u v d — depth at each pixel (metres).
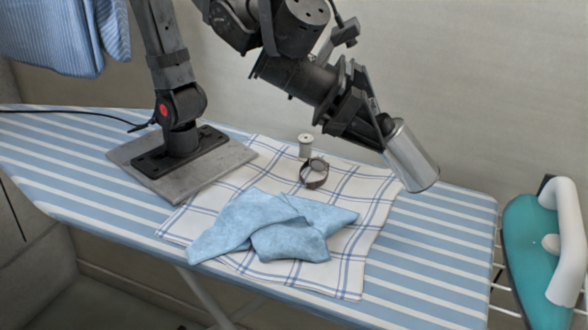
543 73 0.792
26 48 1.123
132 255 1.621
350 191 0.895
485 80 0.836
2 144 0.959
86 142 0.979
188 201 0.850
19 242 1.530
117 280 1.733
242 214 0.778
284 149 0.993
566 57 0.766
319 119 0.631
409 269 0.750
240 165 0.935
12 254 1.518
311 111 1.015
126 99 1.218
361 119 0.638
